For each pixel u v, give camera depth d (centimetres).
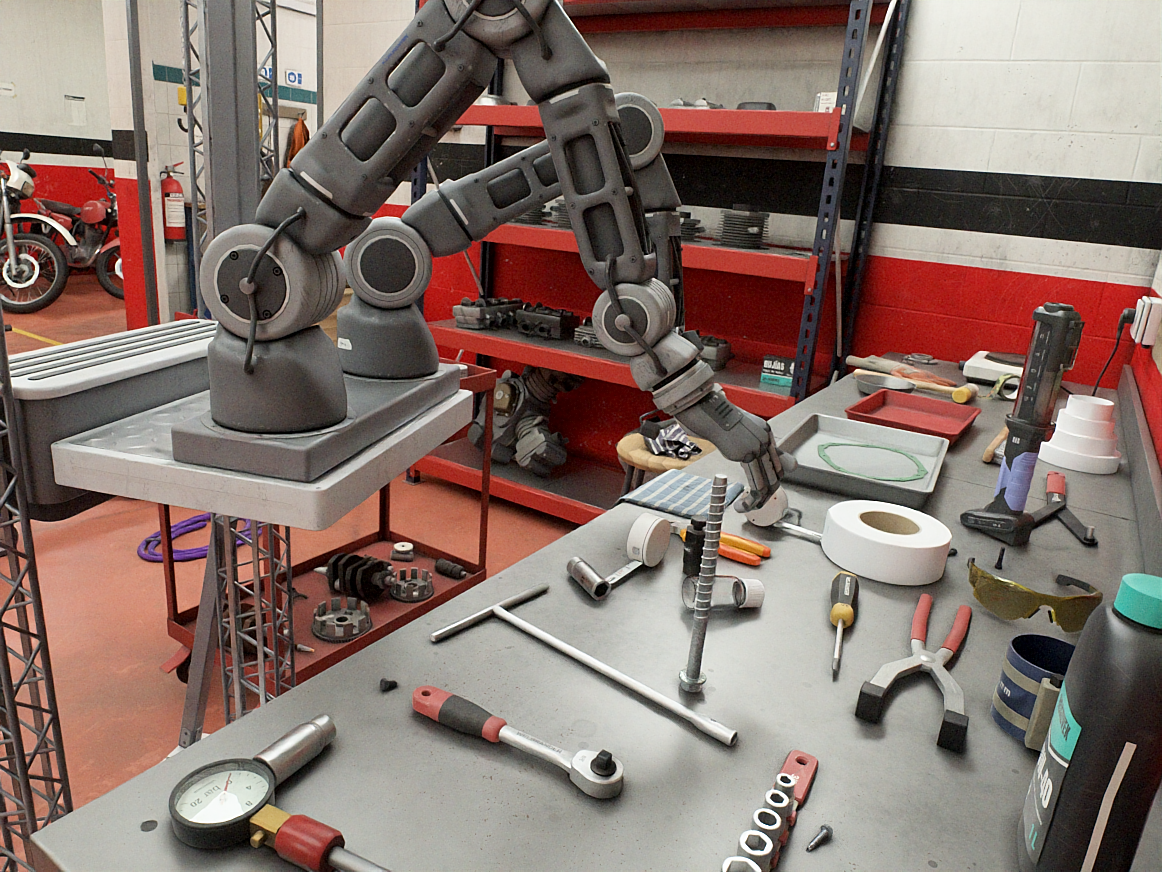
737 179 297.0
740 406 262.0
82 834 53.3
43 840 52.5
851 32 220.1
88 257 761.3
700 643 73.6
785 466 80.8
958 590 99.8
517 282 361.4
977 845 58.8
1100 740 49.3
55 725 94.7
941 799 63.3
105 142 867.6
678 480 129.4
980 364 227.0
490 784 61.3
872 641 86.3
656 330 75.3
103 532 284.3
